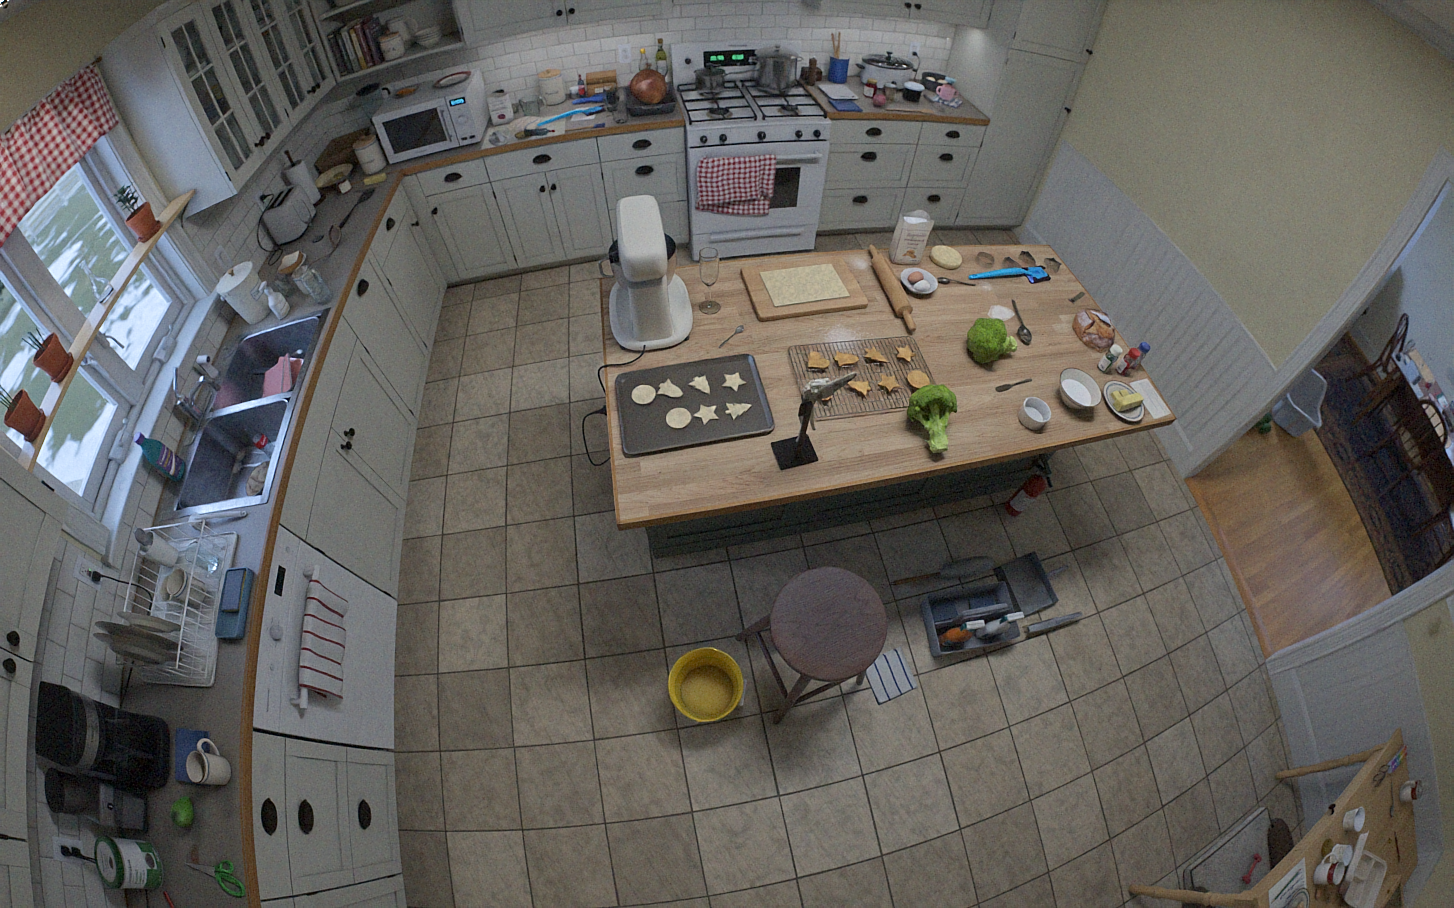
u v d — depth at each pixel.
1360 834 0.651
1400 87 0.597
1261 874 1.116
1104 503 2.250
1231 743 1.553
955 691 1.821
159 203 1.185
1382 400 2.420
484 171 2.417
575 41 2.409
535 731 1.744
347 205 2.096
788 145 2.525
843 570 1.456
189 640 0.964
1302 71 1.036
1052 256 1.838
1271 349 1.663
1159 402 1.440
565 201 2.696
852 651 1.333
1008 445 1.346
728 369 1.478
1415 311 2.283
